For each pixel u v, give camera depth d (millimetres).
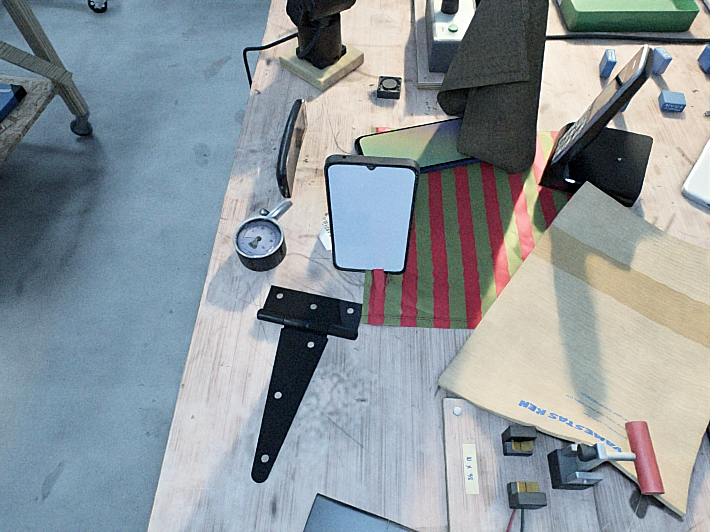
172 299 1409
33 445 1198
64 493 1138
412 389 461
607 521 398
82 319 1381
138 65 1999
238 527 402
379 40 754
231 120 1808
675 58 716
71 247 1516
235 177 609
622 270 518
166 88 1916
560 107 664
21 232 1552
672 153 614
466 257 537
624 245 533
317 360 475
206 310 510
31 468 1169
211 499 414
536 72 502
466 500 398
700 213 563
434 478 419
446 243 546
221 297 518
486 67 491
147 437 1203
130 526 1098
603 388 451
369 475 421
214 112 1834
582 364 466
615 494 408
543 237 542
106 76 1966
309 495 414
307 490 416
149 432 1209
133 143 1755
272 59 735
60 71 1524
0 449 1194
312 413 451
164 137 1768
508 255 537
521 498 372
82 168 1696
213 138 1759
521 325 488
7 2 1347
